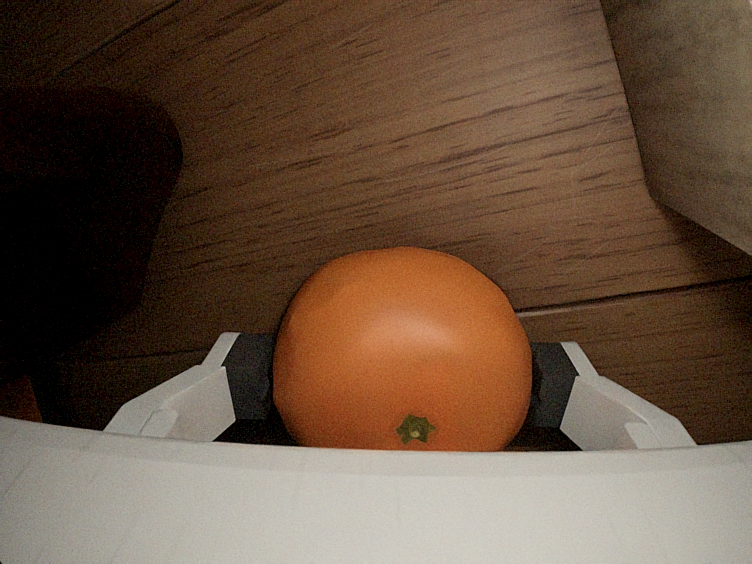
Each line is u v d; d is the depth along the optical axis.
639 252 0.110
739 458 0.064
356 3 0.108
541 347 0.111
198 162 0.137
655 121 0.083
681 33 0.058
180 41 0.125
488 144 0.112
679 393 0.120
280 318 0.150
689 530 0.053
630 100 0.095
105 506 0.055
